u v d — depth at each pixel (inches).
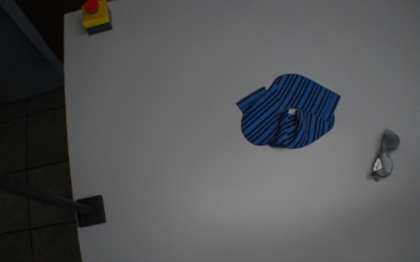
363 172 25.09
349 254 22.71
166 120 27.11
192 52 29.61
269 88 27.71
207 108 27.45
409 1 32.28
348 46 29.76
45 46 46.43
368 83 28.19
